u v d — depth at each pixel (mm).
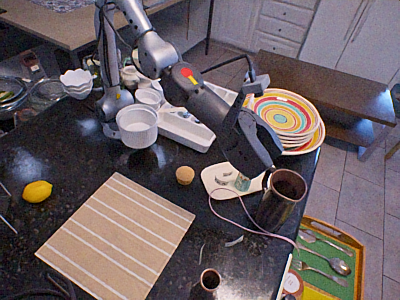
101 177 744
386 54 2327
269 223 647
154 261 600
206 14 3117
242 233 671
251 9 2842
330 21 2377
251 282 590
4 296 520
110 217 663
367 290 1480
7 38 2450
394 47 2265
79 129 865
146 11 1909
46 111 909
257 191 766
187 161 818
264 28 2899
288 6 2651
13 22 1603
